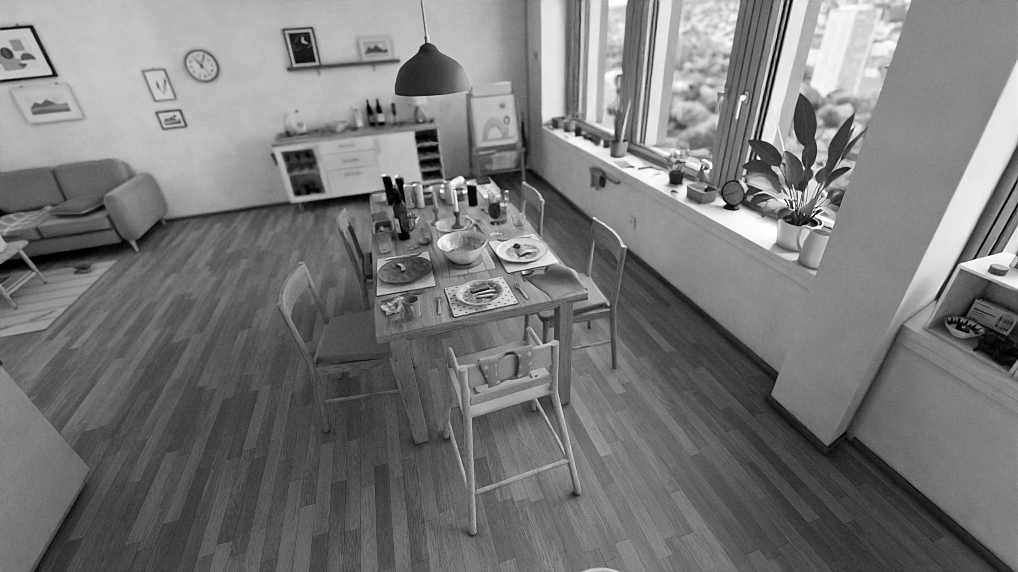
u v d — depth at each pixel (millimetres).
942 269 1676
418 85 1969
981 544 1566
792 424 2138
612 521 1772
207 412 2392
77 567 1685
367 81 4903
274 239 4404
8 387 1670
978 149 1275
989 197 1593
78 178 4301
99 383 2633
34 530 1654
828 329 1863
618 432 2156
